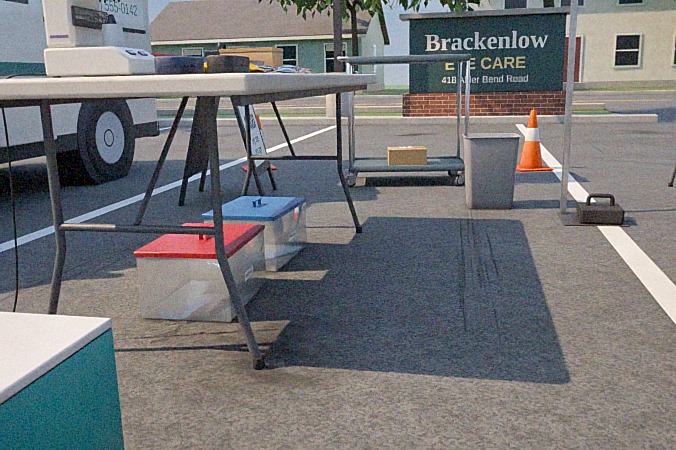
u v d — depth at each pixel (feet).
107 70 5.267
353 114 15.377
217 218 5.191
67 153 14.830
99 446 3.462
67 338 3.279
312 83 6.090
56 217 5.495
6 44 12.097
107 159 15.771
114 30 5.436
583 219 10.263
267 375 5.296
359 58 13.645
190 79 4.439
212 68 4.741
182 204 12.636
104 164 15.645
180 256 6.386
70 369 3.195
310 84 6.017
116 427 3.625
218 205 5.171
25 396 2.874
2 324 3.492
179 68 4.731
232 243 6.707
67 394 3.175
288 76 5.318
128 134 16.700
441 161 15.076
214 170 5.107
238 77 4.368
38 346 3.187
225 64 4.722
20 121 12.518
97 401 3.434
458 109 15.190
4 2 12.021
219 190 5.158
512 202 11.585
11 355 3.088
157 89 4.503
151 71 5.634
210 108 5.002
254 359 5.390
